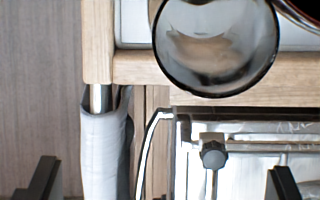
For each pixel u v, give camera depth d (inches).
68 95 57.60
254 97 20.84
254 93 20.80
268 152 21.47
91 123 20.63
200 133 20.40
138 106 42.48
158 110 25.91
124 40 19.53
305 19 14.62
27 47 56.23
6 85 57.32
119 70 19.01
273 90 20.77
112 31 18.73
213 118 21.82
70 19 55.45
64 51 56.33
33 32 55.81
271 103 20.90
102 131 20.75
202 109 22.61
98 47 18.79
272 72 19.02
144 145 26.18
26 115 58.20
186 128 21.09
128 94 24.87
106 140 20.92
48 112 58.11
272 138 22.55
